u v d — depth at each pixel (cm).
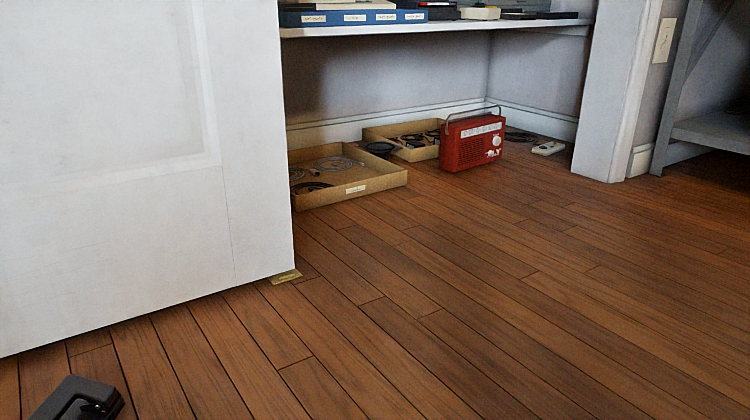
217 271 86.1
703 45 144.6
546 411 65.4
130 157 72.6
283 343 77.4
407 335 79.5
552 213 124.0
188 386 68.8
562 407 66.0
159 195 76.3
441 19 140.6
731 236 113.3
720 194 137.0
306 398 67.0
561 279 95.5
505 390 68.8
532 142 182.6
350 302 87.8
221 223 83.6
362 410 65.3
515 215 122.7
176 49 71.1
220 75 75.5
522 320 83.5
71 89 65.5
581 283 94.3
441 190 137.6
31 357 73.9
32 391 67.7
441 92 199.0
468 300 88.7
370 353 75.5
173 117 73.9
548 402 66.8
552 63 183.5
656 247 108.0
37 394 67.2
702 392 68.8
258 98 80.0
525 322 83.0
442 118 202.0
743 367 73.5
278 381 69.9
